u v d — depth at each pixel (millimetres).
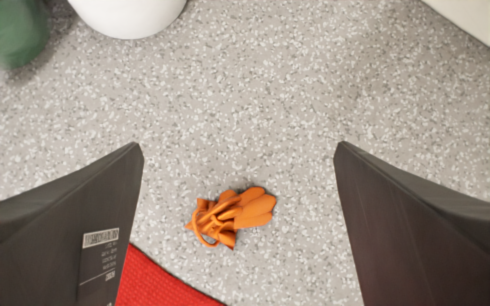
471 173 342
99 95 331
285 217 329
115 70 334
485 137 346
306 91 341
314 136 337
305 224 329
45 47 332
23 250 72
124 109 330
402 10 355
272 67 342
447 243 74
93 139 326
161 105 333
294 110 339
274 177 332
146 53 337
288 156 334
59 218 85
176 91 335
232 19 344
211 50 340
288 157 334
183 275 319
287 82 341
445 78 350
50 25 330
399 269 96
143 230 321
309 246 327
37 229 76
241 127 335
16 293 70
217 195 327
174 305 314
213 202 318
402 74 348
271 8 348
